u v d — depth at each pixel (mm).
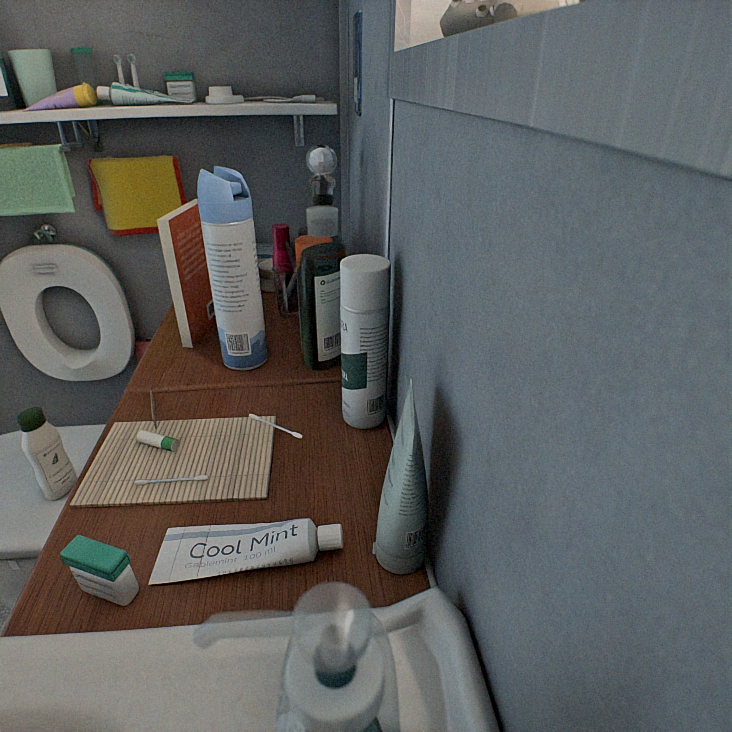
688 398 116
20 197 834
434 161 337
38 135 881
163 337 760
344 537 436
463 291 290
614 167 140
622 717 146
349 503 471
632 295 136
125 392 633
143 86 865
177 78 838
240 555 403
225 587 389
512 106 201
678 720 121
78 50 783
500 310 235
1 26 780
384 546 391
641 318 132
